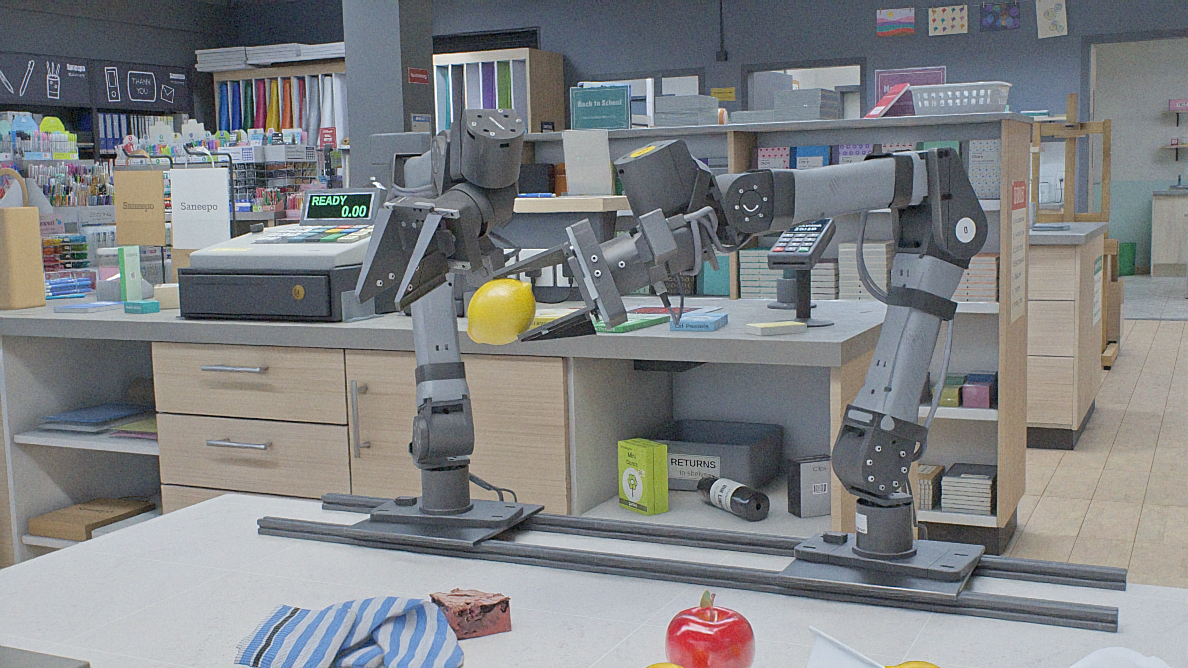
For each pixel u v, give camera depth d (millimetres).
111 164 11481
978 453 4112
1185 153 13784
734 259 4141
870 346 2277
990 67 10150
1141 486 4779
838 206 1338
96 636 1337
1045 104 10009
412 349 2457
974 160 3922
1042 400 5386
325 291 2586
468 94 11455
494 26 11980
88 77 11192
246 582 1507
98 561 1609
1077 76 9887
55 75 10877
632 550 1594
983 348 4066
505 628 1316
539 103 11320
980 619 1316
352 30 8799
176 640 1319
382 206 2899
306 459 2618
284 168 8788
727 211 1282
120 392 3312
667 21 11251
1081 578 1411
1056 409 5366
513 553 1550
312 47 11850
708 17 11087
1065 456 5308
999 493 3871
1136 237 14089
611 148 4530
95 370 3236
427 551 1602
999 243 4008
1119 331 8003
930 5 10289
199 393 2719
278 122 12378
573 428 2368
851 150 4085
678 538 1610
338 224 2918
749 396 2717
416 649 1229
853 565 1417
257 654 1208
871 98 10576
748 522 2309
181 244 3286
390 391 2510
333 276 2588
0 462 3034
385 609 1260
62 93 10948
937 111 3877
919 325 1393
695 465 2531
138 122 11737
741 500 2310
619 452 2427
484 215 1357
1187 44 13652
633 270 1269
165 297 3004
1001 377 3828
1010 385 3920
